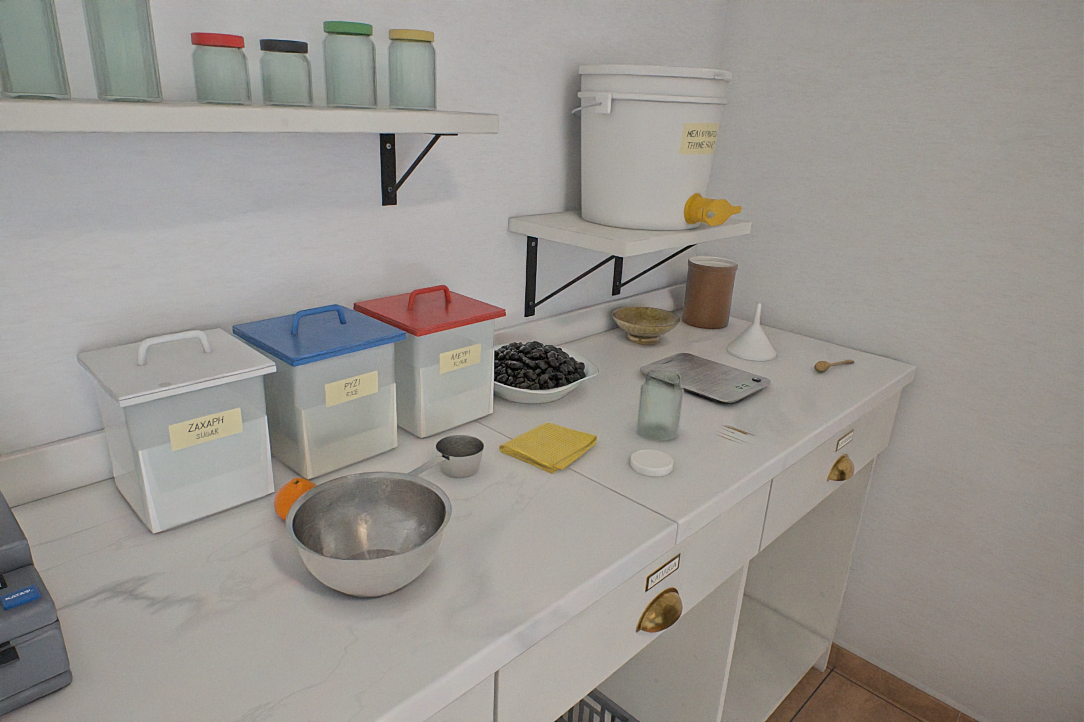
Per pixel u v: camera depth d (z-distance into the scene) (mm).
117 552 829
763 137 1741
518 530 909
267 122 821
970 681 1683
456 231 1323
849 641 1887
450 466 1014
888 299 1619
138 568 804
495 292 1441
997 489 1548
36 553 821
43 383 907
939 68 1447
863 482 1707
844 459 1421
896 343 1629
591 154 1343
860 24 1532
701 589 1101
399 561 726
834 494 1768
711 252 1916
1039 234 1391
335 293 1176
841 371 1527
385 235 1214
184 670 668
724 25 1747
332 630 726
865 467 1696
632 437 1178
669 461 1079
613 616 917
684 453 1132
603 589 846
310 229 1112
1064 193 1349
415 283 1289
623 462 1094
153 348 921
